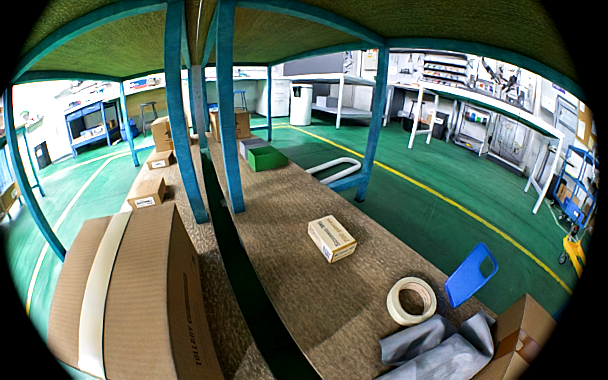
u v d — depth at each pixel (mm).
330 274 336
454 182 1097
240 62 1290
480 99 953
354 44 643
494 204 790
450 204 833
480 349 76
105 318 72
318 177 1100
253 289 449
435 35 335
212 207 786
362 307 263
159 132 913
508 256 393
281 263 360
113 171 1054
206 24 417
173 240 220
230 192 466
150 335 85
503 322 86
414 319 203
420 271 317
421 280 275
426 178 1143
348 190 972
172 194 565
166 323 104
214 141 1159
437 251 545
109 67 477
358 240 424
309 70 2561
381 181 1079
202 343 151
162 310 115
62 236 347
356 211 533
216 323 222
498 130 1773
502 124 1647
